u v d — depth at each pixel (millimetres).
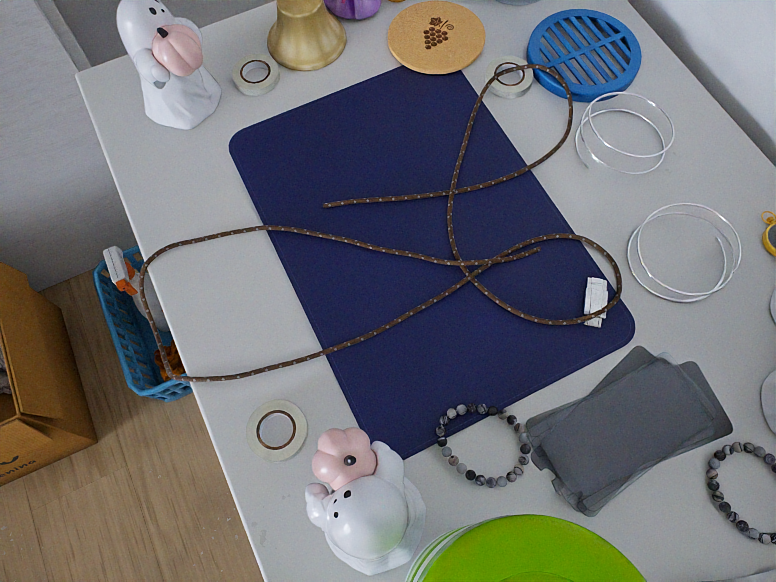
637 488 452
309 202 548
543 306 507
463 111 586
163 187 559
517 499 450
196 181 561
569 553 248
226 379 482
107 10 1209
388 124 581
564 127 581
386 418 472
